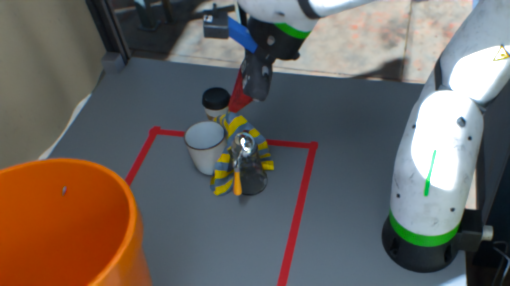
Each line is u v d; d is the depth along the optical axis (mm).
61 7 1164
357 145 1159
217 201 1058
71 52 1204
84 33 1258
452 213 841
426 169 774
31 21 1094
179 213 1039
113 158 1140
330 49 2853
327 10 667
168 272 950
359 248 977
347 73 2714
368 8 3112
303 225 1015
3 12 1013
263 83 893
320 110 1239
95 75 1300
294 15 687
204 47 2871
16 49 1046
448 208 825
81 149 1158
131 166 1124
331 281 931
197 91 1288
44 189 761
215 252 976
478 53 820
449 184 782
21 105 1074
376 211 1035
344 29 2975
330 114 1229
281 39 844
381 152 1144
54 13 1143
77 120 1219
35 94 1102
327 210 1038
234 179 991
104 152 1152
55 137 1171
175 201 1059
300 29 834
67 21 1185
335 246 981
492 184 1717
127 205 729
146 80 1315
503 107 1698
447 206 820
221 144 1048
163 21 3031
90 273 883
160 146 1163
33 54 1093
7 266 779
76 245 839
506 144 1576
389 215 936
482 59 821
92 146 1164
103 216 800
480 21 804
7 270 780
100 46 1323
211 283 933
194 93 1283
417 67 2735
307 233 1002
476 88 857
